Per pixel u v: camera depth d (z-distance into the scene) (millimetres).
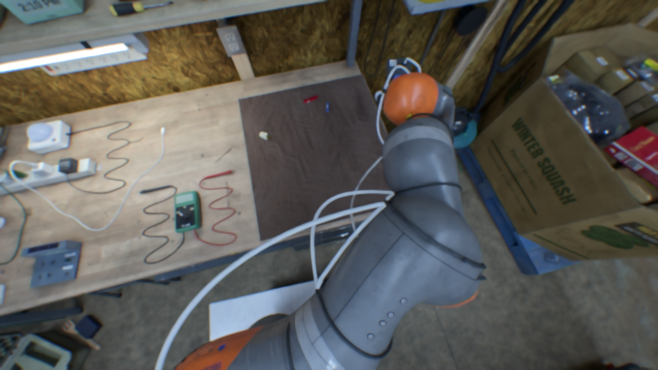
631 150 1071
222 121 997
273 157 933
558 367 1424
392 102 542
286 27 956
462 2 743
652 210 958
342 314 306
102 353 1450
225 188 886
